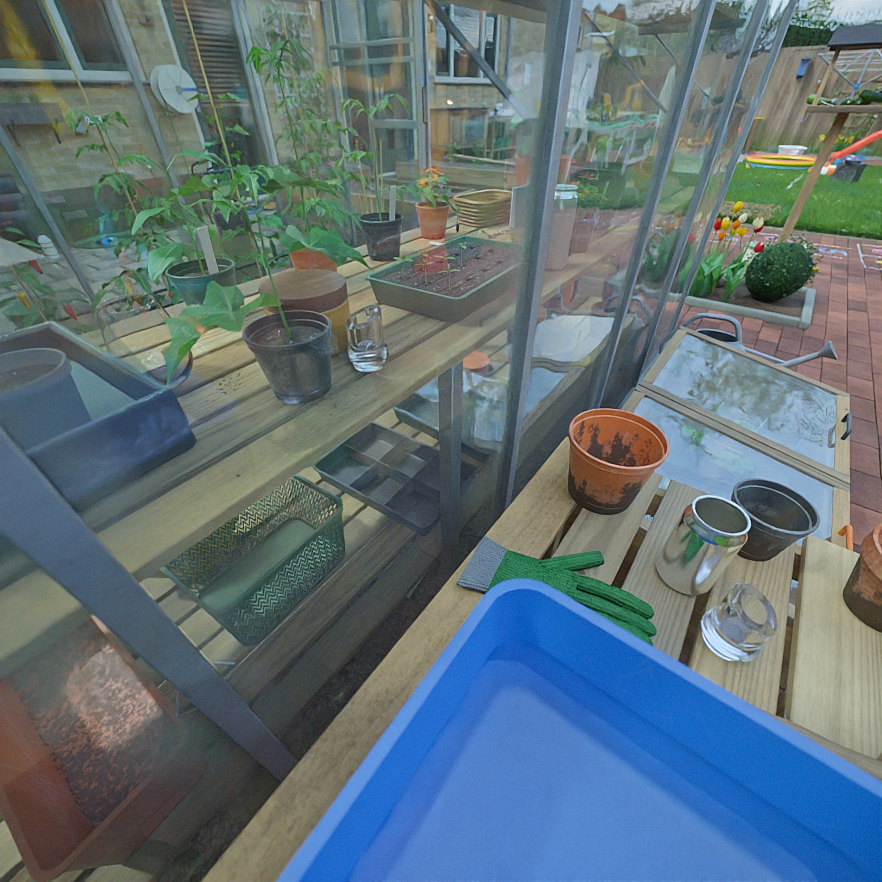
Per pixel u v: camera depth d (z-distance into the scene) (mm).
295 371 489
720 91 9415
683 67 816
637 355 2261
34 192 1786
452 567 984
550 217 563
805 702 423
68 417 397
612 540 579
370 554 964
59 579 241
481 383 1553
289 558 766
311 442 468
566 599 330
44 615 314
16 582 335
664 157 905
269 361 478
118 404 472
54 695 739
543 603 340
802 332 2468
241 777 651
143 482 422
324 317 521
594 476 563
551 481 668
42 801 561
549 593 335
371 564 943
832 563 547
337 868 246
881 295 2898
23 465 207
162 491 420
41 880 462
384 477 1154
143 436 410
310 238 461
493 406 1368
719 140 1270
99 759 666
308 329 526
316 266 801
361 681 1011
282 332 517
